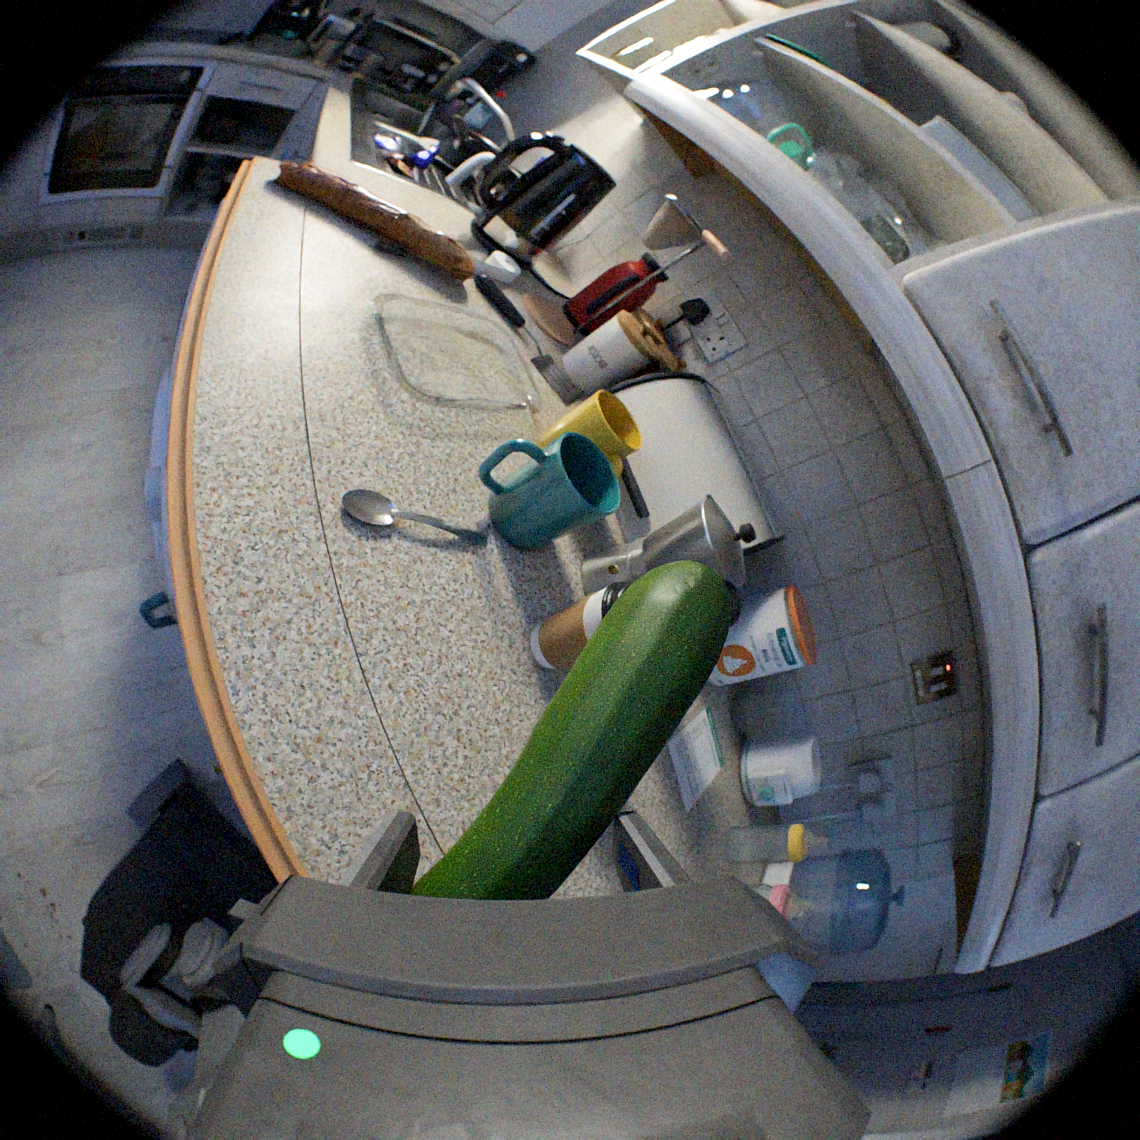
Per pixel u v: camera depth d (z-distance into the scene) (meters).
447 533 0.324
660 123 0.382
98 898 0.212
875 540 0.532
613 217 0.672
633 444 0.449
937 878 0.458
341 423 0.274
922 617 0.495
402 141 0.488
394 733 0.238
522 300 0.566
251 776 0.161
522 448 0.304
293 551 0.223
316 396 0.260
